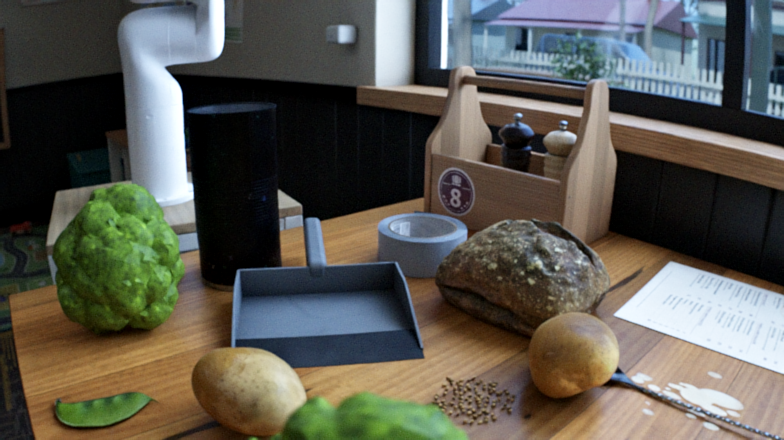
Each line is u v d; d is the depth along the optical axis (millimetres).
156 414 380
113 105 3284
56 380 403
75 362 434
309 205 1625
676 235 783
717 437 339
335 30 1264
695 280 618
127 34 729
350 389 429
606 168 733
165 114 787
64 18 2887
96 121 3233
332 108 1440
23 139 2917
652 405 390
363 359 471
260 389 341
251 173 565
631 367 447
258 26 1676
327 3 1369
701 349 465
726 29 745
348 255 707
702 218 741
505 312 516
